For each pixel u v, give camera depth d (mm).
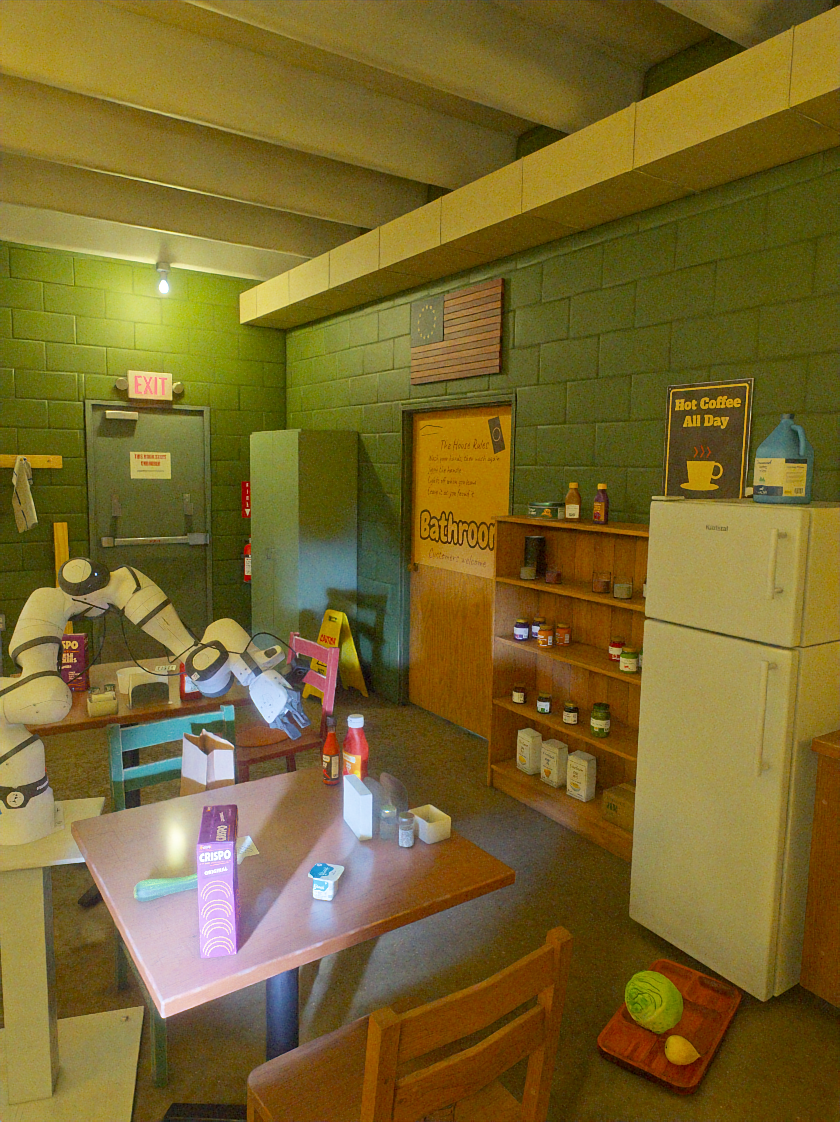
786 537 2177
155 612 1993
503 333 4138
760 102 2433
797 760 2268
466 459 4589
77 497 5704
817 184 2698
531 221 3496
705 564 2404
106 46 2897
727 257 3007
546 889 2995
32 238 4991
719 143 2625
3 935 1884
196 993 1285
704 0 2315
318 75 3342
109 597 2021
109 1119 1901
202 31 3042
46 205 4301
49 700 1825
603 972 2508
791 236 2786
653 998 2193
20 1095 1941
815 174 2703
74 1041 2153
